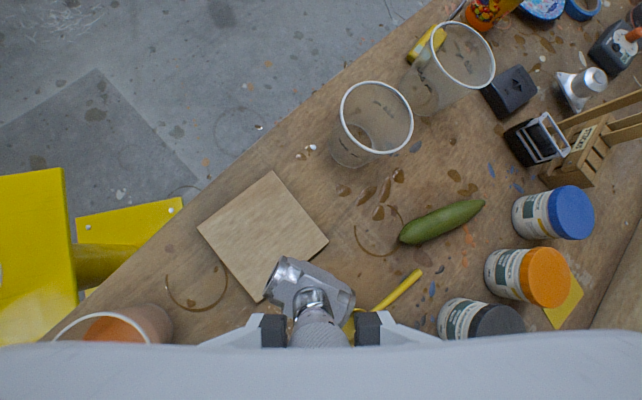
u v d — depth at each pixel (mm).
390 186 428
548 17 561
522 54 554
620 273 492
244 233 359
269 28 1443
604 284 491
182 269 348
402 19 1648
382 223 416
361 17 1583
